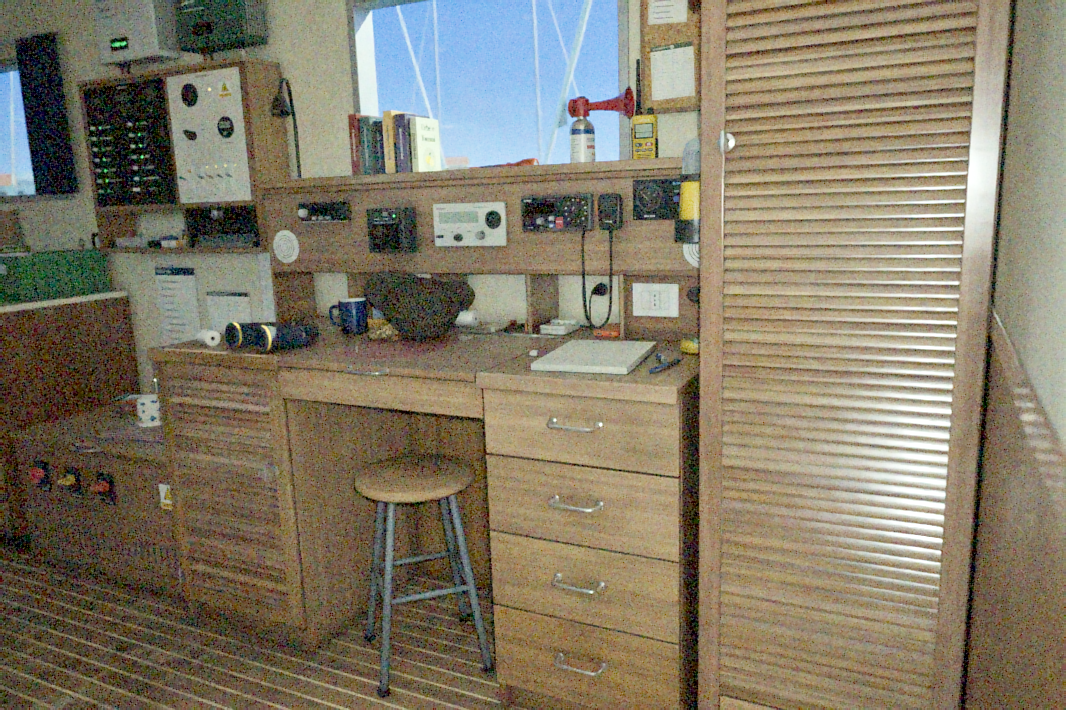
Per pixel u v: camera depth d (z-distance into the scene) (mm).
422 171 2176
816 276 1382
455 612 2276
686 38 1965
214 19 2515
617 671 1658
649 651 1616
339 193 2322
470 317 2274
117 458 2420
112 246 2913
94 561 2564
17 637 2223
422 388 1747
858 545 1434
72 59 2987
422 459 2070
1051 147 731
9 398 2704
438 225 2172
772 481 1480
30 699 1935
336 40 2444
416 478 1927
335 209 2308
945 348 1310
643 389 1500
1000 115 1216
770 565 1514
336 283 2618
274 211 2445
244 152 2489
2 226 3255
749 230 1416
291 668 2027
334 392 1863
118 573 2518
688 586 1622
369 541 2289
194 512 2183
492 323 2340
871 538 1419
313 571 2082
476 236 2105
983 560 1185
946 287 1298
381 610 2301
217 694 1928
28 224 3286
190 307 2942
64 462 2545
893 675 1448
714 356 1484
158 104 2617
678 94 1997
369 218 2214
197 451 2122
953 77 1240
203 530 2177
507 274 2327
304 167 2589
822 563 1468
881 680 1463
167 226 2923
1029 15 990
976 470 1322
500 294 2350
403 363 1801
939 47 1243
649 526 1564
